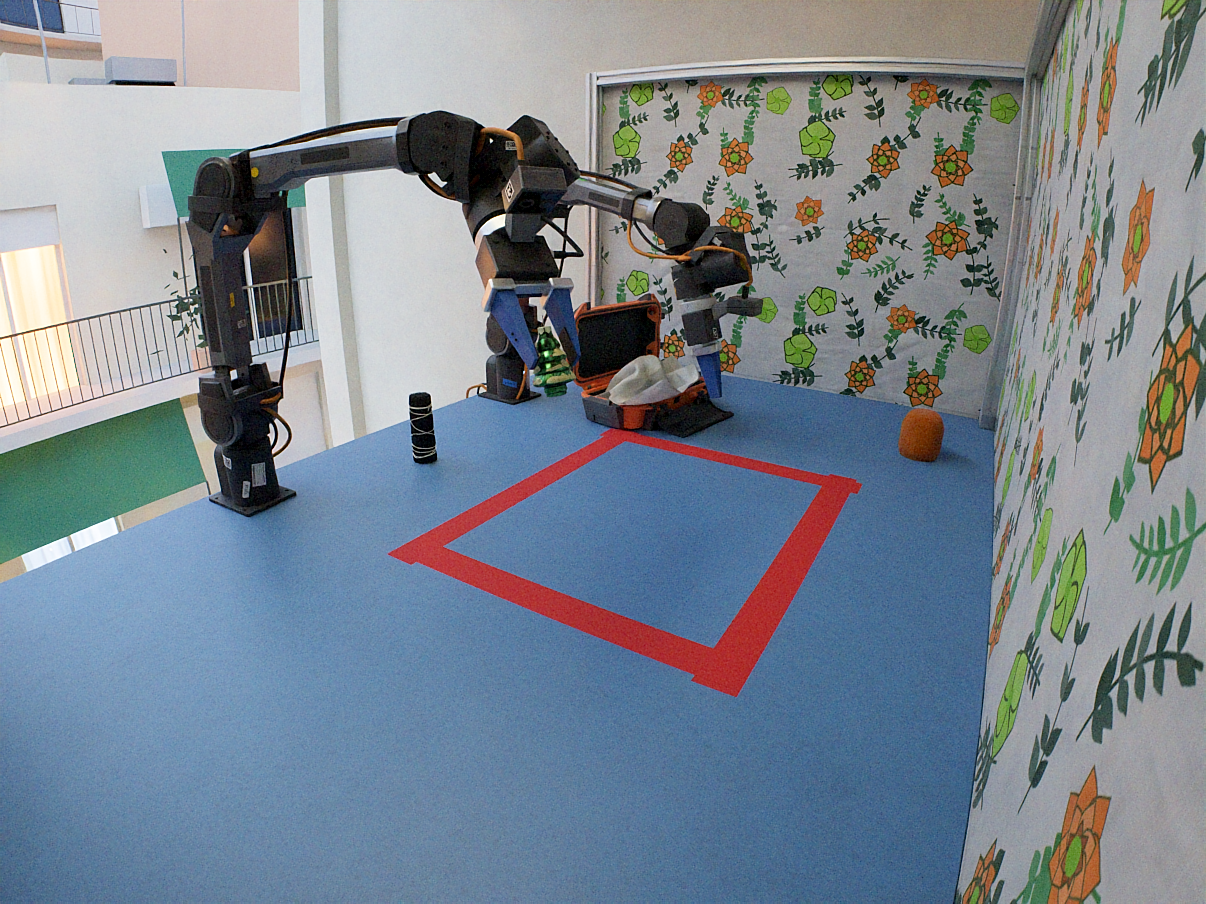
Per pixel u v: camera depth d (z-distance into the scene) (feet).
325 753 1.388
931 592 2.034
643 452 3.212
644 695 1.615
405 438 3.375
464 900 1.068
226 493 2.629
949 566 2.186
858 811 1.251
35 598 1.849
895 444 3.360
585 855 1.173
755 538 2.396
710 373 3.153
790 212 4.044
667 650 1.785
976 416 3.815
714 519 2.540
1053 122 2.240
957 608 1.942
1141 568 0.626
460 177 1.840
